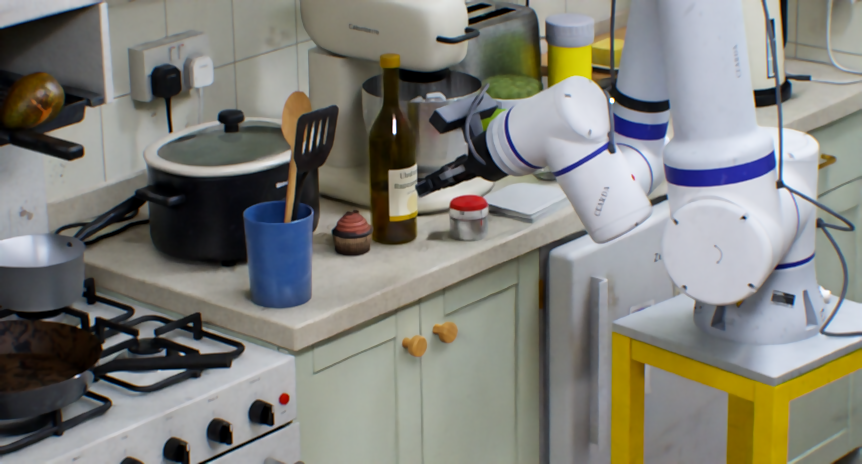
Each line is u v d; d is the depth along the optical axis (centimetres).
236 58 425.8
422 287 379.0
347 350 371.8
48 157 397.6
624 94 360.7
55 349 348.4
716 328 367.1
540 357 411.4
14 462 325.9
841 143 471.1
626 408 376.6
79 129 401.4
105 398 341.5
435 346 388.0
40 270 363.0
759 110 457.3
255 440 357.7
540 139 353.0
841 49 483.2
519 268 400.6
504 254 393.2
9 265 375.0
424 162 403.9
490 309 398.1
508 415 408.0
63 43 363.2
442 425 393.7
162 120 415.3
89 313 376.7
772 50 339.7
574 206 355.5
